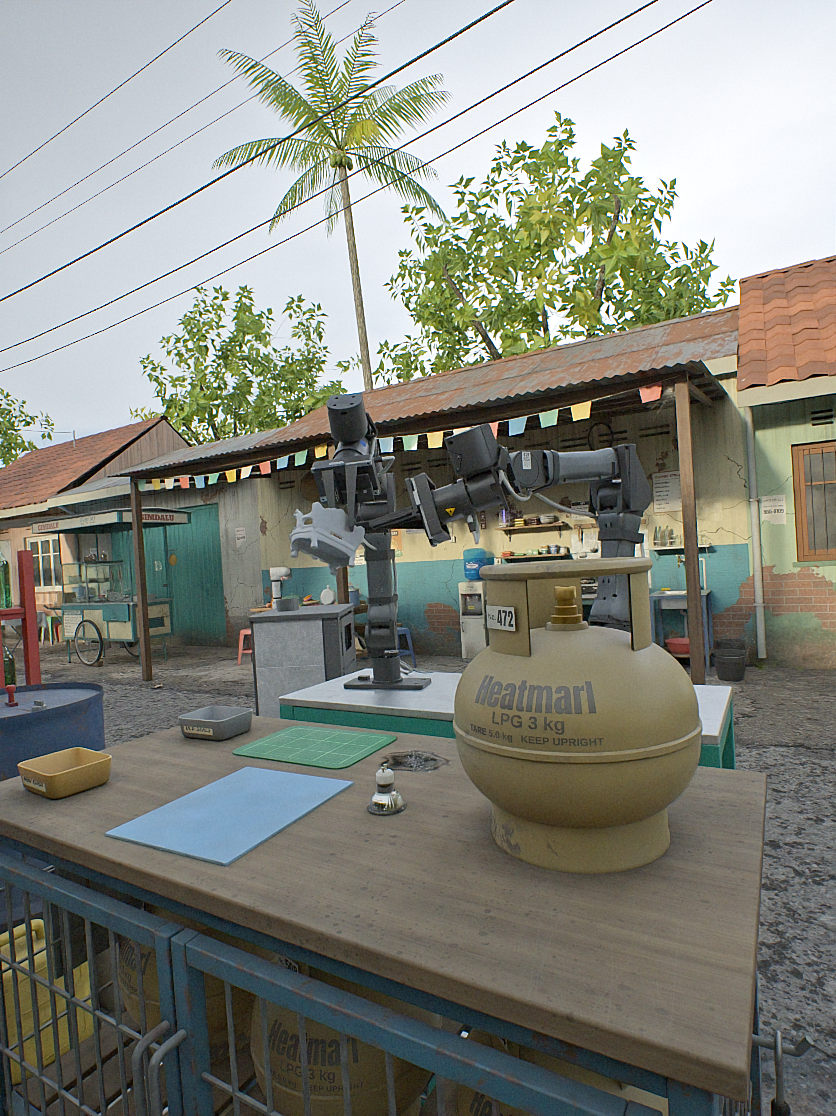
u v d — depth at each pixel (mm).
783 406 5704
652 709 563
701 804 726
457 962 471
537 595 763
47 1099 885
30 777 887
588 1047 404
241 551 9433
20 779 962
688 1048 375
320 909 555
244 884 606
